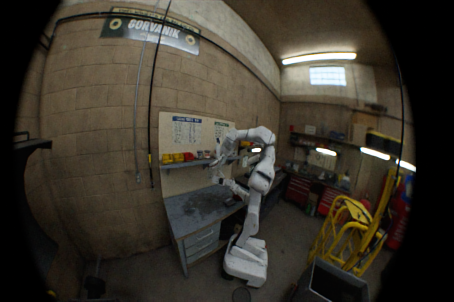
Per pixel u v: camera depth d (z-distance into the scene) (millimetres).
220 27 1101
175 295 672
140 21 506
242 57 1515
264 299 622
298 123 2520
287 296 558
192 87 1126
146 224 1056
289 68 2382
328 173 1655
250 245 1035
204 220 919
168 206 1031
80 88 350
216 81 1310
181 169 1239
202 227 835
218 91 1367
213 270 1052
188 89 1102
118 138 742
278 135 3172
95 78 438
